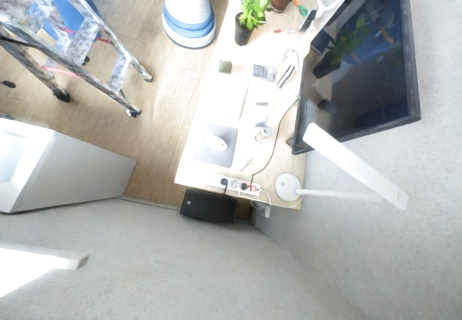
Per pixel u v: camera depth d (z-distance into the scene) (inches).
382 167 18.36
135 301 11.66
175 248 21.95
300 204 29.44
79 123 51.24
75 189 29.99
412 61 10.43
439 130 14.44
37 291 10.69
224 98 30.53
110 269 14.57
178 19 55.34
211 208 39.72
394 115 10.41
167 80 60.18
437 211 13.30
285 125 32.42
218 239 29.89
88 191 33.57
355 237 19.34
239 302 14.03
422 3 18.63
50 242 16.71
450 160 13.31
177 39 60.71
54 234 18.49
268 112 29.48
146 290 12.98
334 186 24.37
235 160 28.81
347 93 14.75
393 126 10.62
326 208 24.81
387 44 12.19
